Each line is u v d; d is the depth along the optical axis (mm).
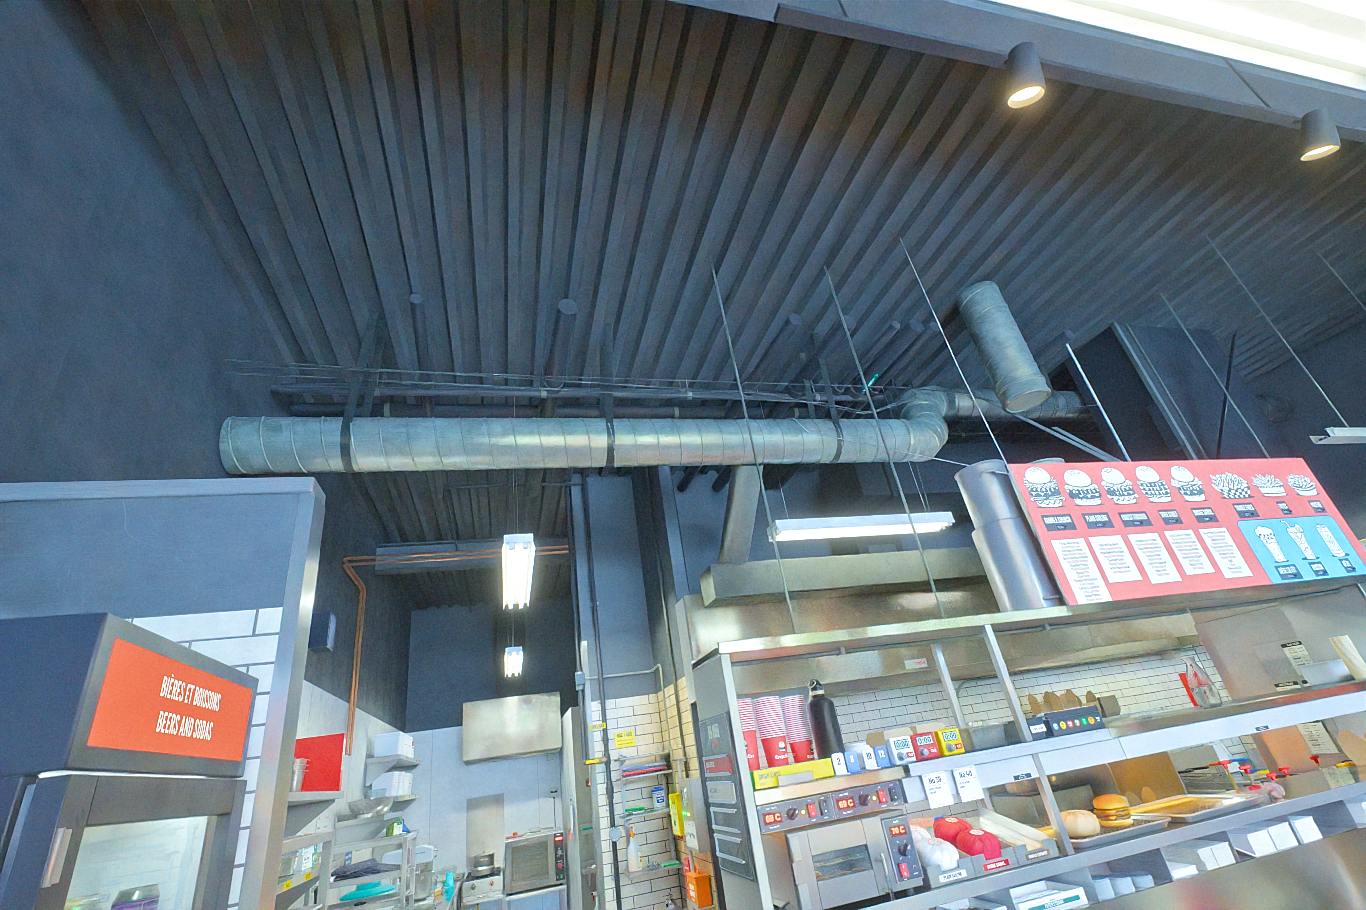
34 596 1336
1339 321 4577
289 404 3473
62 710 781
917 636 2139
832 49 2261
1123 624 4401
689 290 3254
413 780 7037
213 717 1140
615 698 4349
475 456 2863
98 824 805
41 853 716
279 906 3097
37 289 1595
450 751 7261
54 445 1647
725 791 1766
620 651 4506
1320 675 2663
